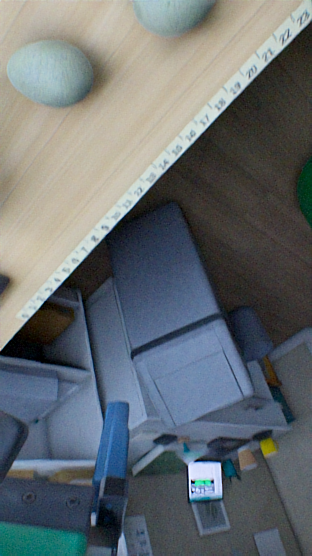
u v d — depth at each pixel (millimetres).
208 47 432
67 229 572
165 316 1466
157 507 2080
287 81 1467
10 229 543
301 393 3013
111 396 1780
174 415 1431
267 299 2631
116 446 174
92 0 367
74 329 1934
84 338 1857
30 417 1640
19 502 129
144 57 421
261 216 1999
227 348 1388
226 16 412
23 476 1313
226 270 2261
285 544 2626
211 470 2250
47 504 130
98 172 515
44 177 497
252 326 2509
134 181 542
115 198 555
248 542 2396
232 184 1783
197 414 1428
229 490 2557
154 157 522
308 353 3062
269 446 2300
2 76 394
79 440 1684
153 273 1578
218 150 1622
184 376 1409
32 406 1571
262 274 2392
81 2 365
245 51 447
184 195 1754
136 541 1870
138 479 2102
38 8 359
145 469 1919
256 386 2600
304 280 2581
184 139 513
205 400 1418
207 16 407
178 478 2308
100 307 2018
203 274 1511
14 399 1488
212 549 2169
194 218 1879
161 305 1494
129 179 537
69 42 389
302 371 3055
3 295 636
